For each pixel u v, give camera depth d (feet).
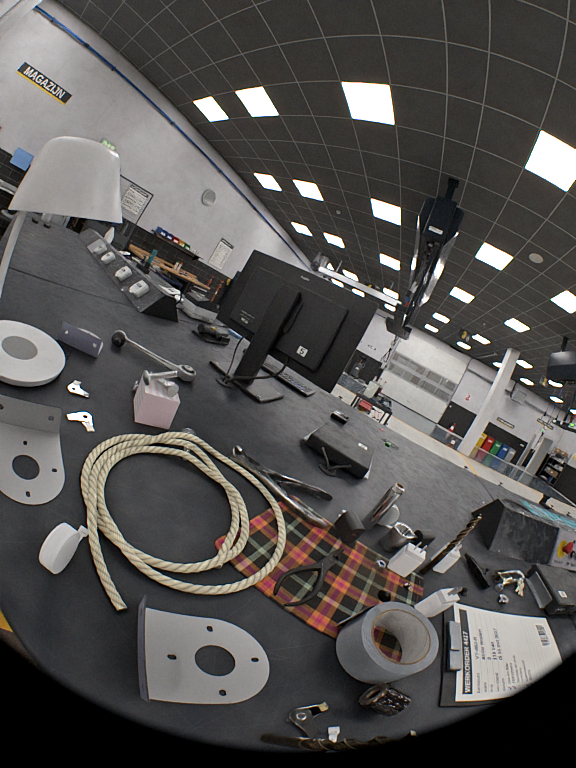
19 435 0.485
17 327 0.886
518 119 3.787
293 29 4.543
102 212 0.798
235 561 0.625
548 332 12.757
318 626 0.401
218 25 4.717
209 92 9.374
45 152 0.525
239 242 23.462
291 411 2.646
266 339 2.664
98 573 0.284
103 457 0.729
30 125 4.965
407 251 17.380
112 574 0.320
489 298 15.476
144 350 1.869
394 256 19.575
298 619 0.427
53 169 0.555
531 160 4.677
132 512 0.606
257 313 2.910
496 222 8.706
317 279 2.812
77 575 0.235
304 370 2.651
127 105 8.981
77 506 0.461
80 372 1.137
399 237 16.134
